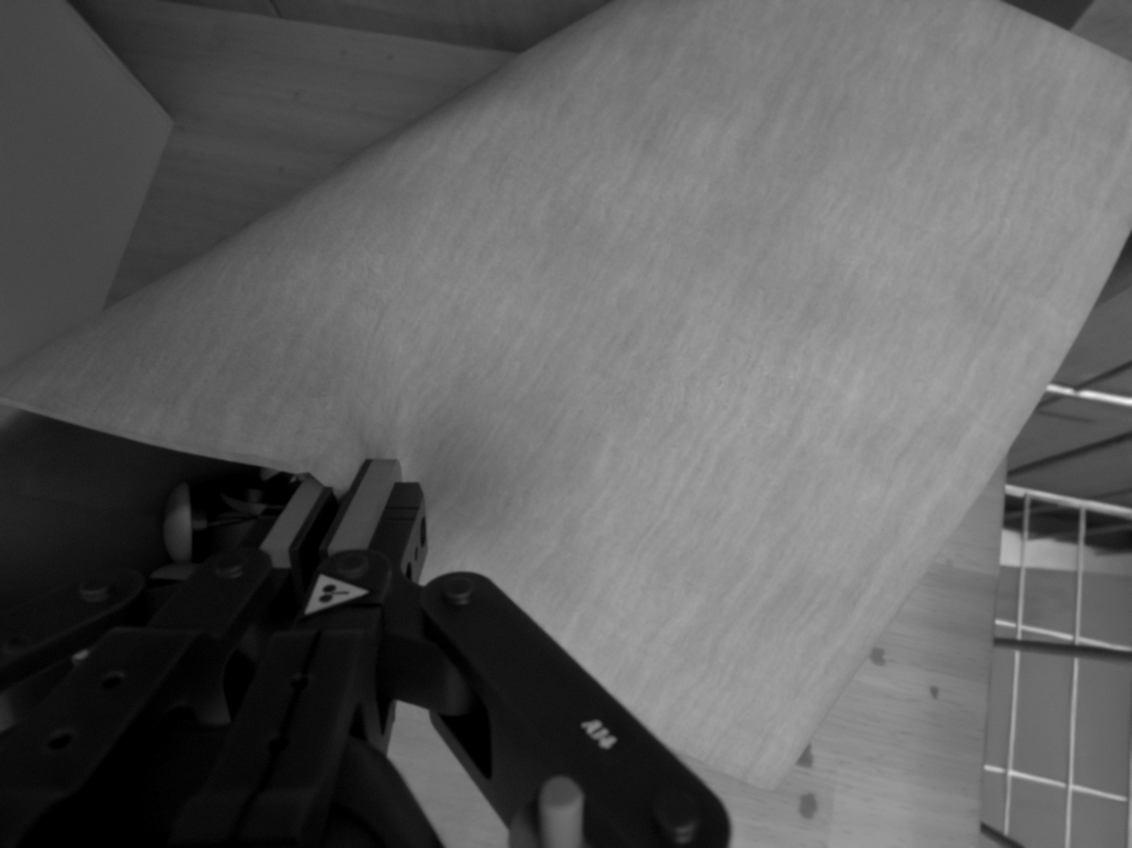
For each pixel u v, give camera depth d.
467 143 0.190
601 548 0.171
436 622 0.108
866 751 0.278
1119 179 0.183
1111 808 0.873
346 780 0.084
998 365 0.179
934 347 0.178
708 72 0.192
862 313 0.177
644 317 0.179
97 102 0.318
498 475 0.172
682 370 0.175
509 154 0.189
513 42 0.390
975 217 0.179
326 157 0.357
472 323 0.182
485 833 0.275
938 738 0.278
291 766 0.079
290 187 0.354
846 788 0.275
